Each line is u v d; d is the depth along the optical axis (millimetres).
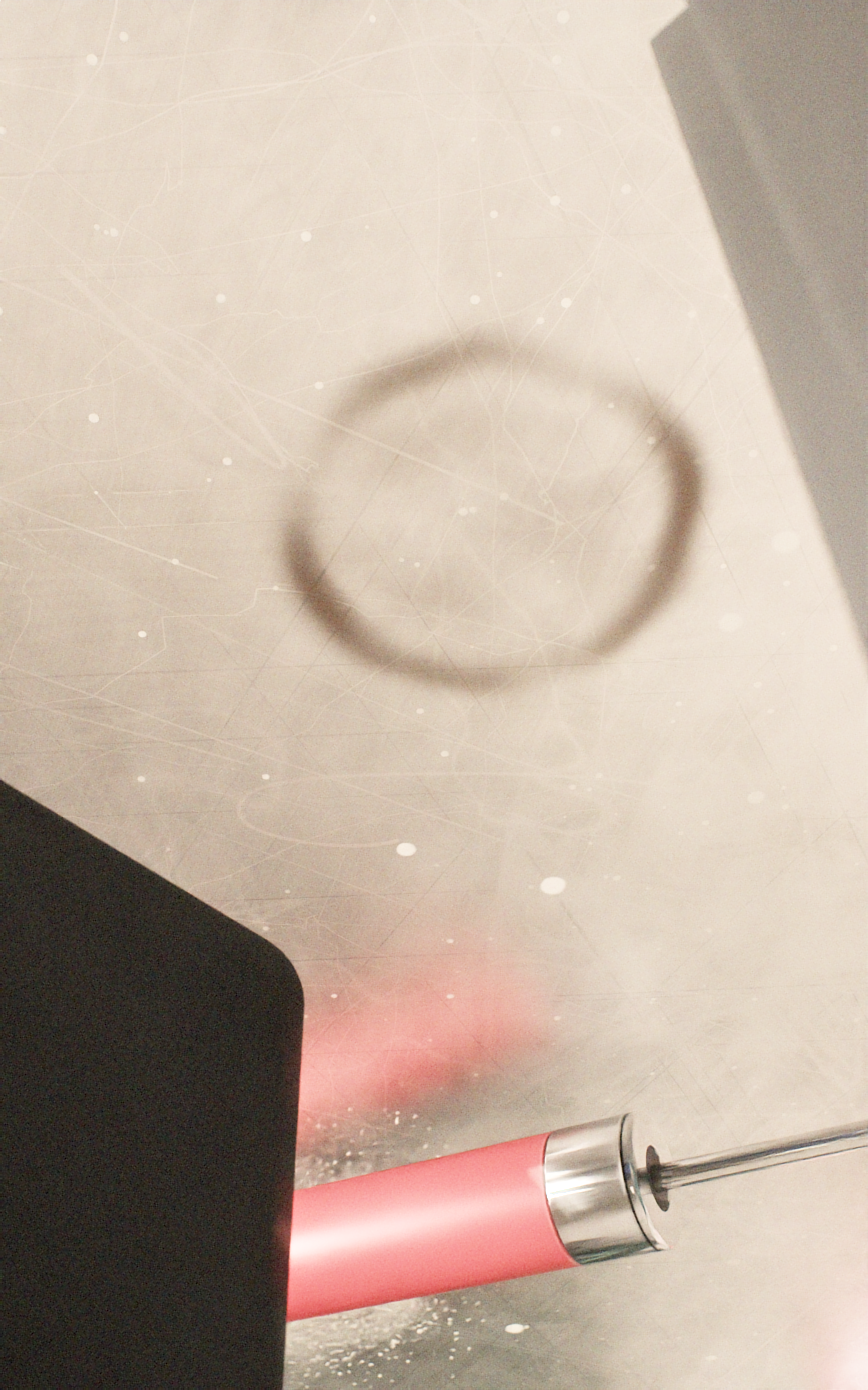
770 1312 334
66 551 186
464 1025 257
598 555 189
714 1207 302
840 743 213
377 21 145
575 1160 247
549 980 249
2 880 75
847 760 216
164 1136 74
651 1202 244
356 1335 336
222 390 171
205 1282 71
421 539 187
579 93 150
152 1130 74
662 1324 337
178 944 82
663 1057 265
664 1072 268
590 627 197
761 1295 329
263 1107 80
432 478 180
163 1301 69
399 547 187
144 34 145
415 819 221
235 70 147
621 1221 242
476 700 205
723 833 225
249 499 182
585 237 160
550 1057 264
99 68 147
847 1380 360
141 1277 69
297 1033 86
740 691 206
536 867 229
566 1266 251
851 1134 236
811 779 218
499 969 246
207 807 218
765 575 192
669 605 195
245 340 167
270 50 146
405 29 145
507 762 214
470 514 184
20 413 173
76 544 186
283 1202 78
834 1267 321
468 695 205
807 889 235
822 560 191
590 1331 338
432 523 185
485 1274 254
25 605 192
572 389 173
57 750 209
